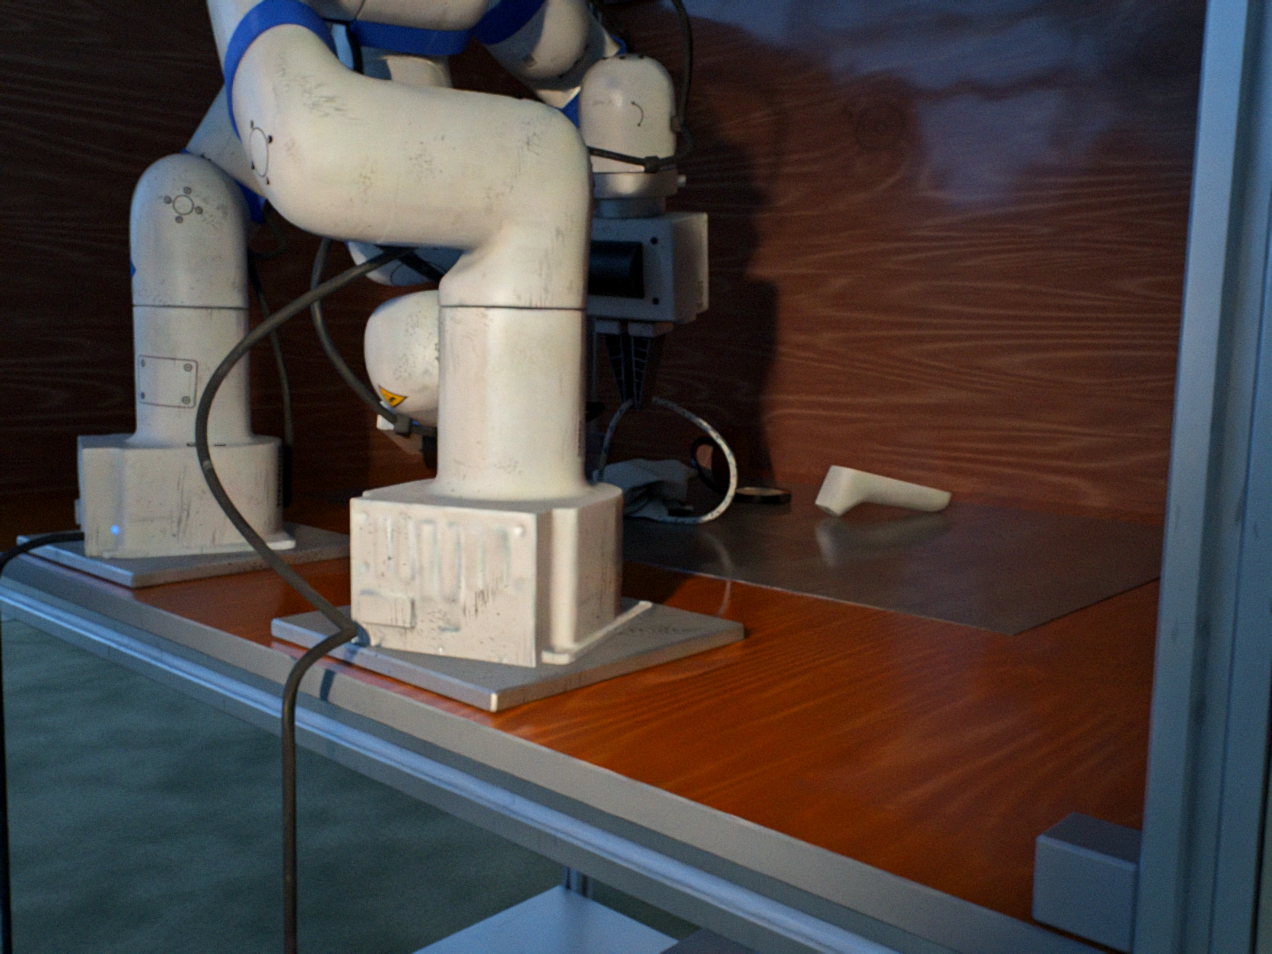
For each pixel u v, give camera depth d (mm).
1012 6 1275
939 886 374
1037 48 1260
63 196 1180
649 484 1126
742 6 1510
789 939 425
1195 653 315
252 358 1348
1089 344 1245
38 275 1170
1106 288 1229
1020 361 1297
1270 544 300
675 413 1636
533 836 515
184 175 828
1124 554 966
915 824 421
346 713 606
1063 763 486
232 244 851
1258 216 302
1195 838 324
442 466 631
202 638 683
